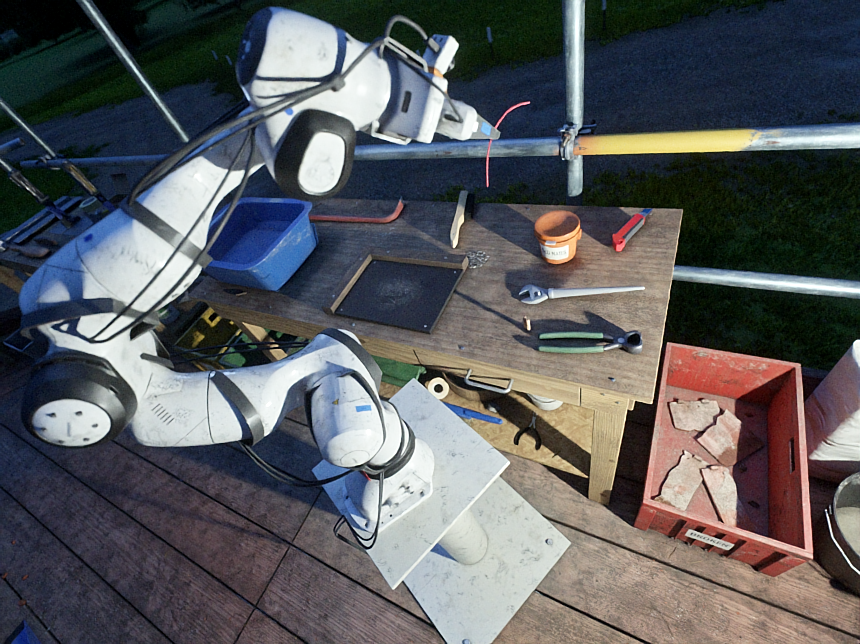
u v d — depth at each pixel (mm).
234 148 510
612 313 926
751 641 1132
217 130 338
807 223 4993
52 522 2046
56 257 437
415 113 431
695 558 1280
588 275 1017
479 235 1235
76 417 442
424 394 1037
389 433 723
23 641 1687
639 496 1430
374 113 443
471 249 1203
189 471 2022
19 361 3117
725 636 1152
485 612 1325
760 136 891
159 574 1720
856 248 4631
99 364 460
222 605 1571
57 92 31284
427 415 995
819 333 4063
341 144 438
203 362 2254
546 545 1400
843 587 1152
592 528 1406
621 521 1397
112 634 1612
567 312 962
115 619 1647
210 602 1590
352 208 1544
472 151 1212
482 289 1085
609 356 859
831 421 1172
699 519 1109
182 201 486
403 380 1731
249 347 2198
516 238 1181
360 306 1153
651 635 1194
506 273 1100
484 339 976
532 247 1138
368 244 1362
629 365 834
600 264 1030
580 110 1061
